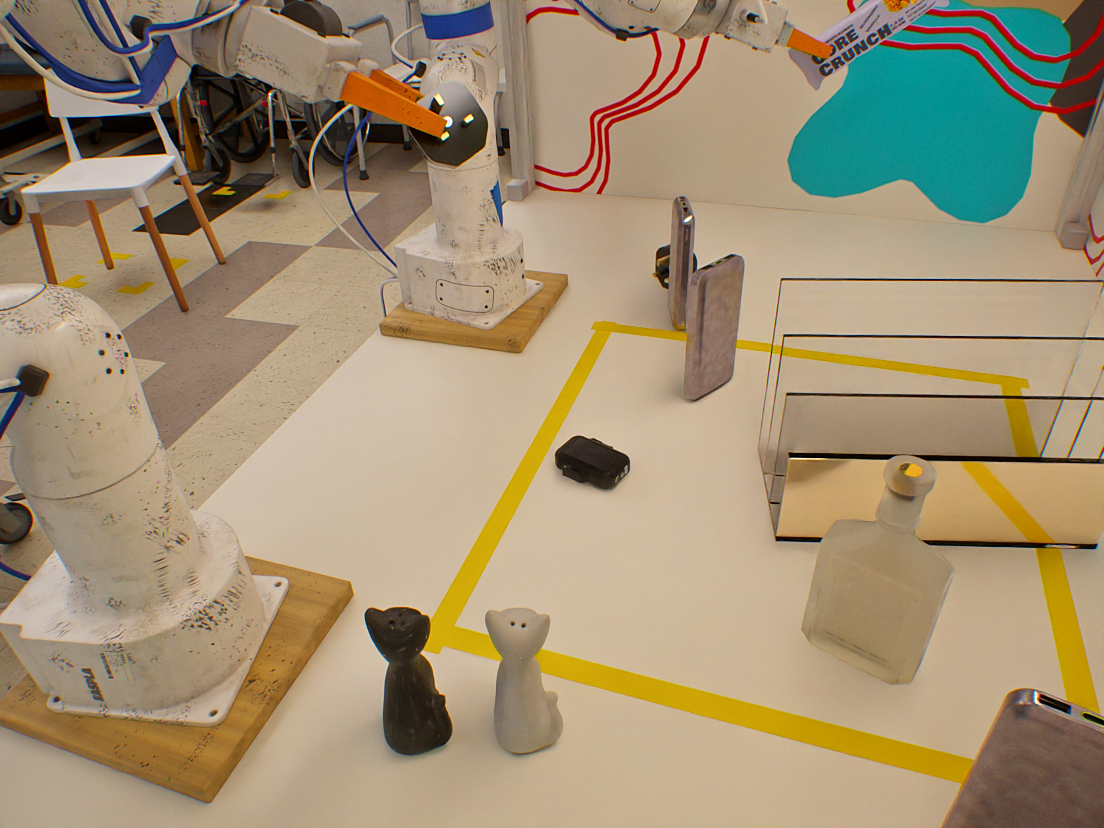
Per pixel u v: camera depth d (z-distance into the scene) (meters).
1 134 4.643
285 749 0.523
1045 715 0.361
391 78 0.621
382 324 0.958
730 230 1.178
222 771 0.499
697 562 0.643
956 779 0.484
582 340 0.937
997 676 0.543
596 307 1.001
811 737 0.513
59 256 3.279
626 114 1.234
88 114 2.752
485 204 0.899
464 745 0.520
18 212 3.614
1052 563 0.623
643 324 0.961
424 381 0.880
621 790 0.490
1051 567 0.620
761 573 0.630
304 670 0.574
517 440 0.785
